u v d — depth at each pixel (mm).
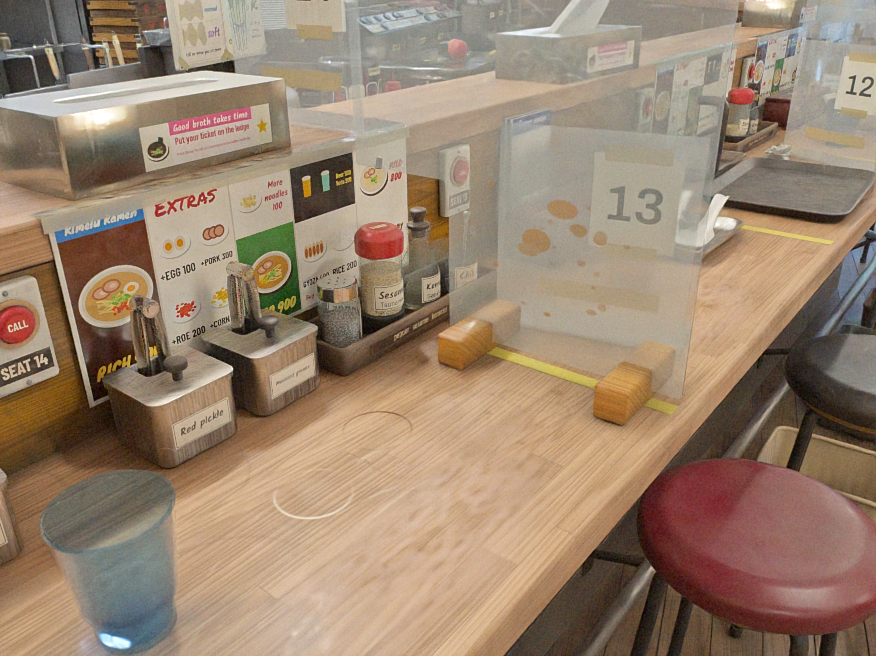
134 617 492
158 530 567
